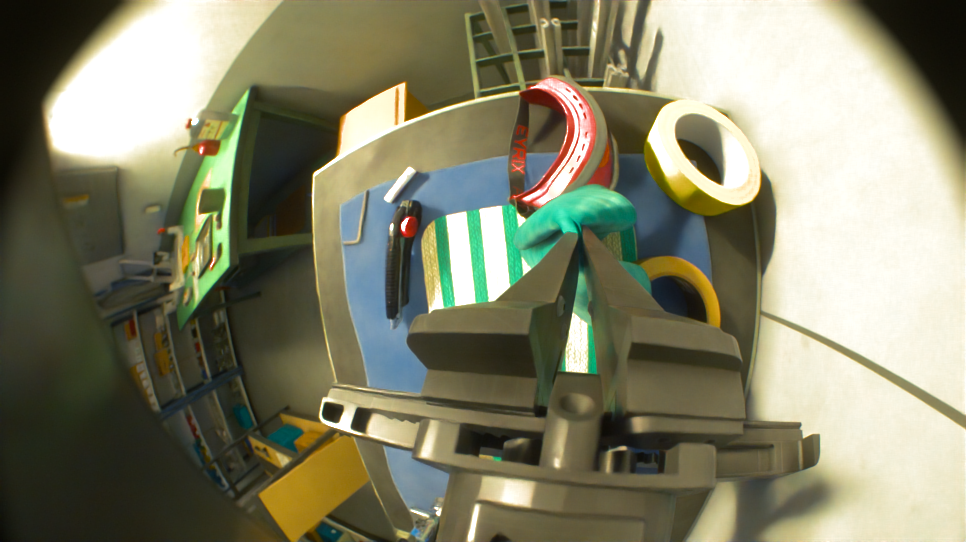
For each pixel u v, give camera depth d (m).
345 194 0.276
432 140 0.223
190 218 0.458
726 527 0.224
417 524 0.450
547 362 0.077
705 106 0.083
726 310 0.206
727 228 0.171
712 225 0.178
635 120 0.154
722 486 0.267
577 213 0.097
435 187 0.248
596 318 0.091
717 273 0.196
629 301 0.067
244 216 0.436
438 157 0.232
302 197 0.922
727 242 0.177
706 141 0.123
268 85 0.217
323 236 0.311
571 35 0.226
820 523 0.065
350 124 0.535
